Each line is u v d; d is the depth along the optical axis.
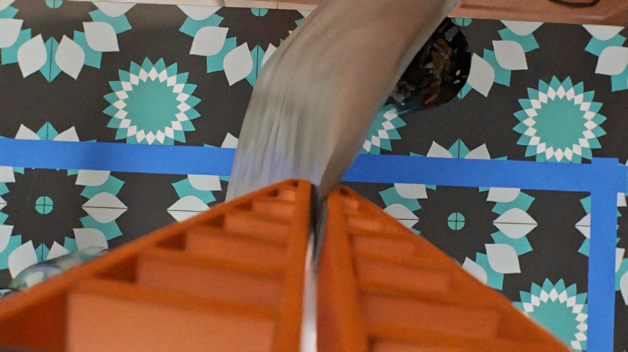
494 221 0.576
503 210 0.576
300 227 0.082
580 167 0.578
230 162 0.570
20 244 0.565
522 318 0.061
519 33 0.578
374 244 0.085
